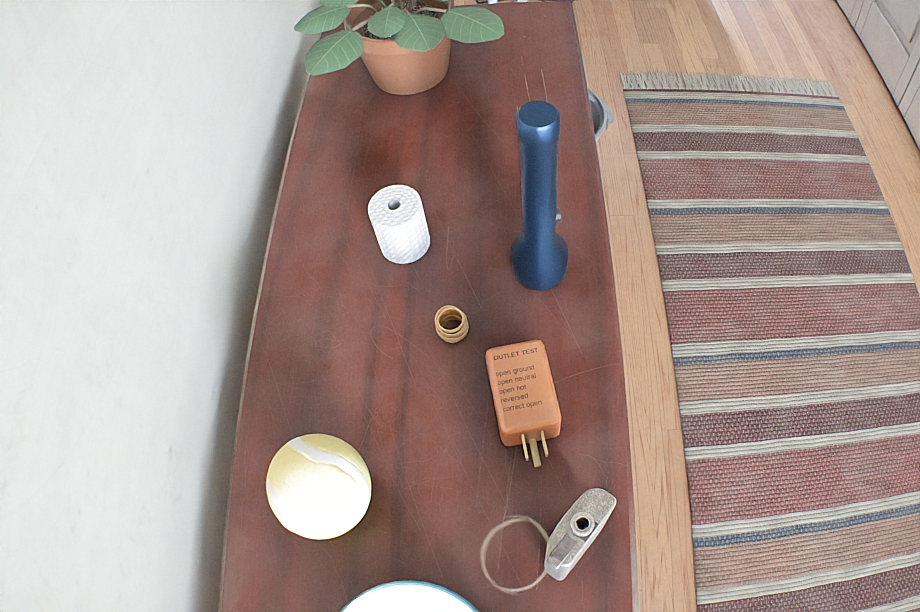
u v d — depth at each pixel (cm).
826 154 151.4
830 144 153.0
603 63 172.4
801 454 116.7
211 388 50.4
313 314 50.4
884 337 126.2
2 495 25.0
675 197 147.9
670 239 142.5
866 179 146.8
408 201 48.5
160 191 42.6
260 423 46.5
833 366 124.5
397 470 44.1
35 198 28.8
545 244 46.2
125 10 35.7
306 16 54.2
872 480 112.0
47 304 30.0
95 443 33.9
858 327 128.0
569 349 47.2
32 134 28.1
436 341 48.4
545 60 62.1
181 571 42.2
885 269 134.1
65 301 31.7
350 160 57.7
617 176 152.7
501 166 55.8
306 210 55.4
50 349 30.2
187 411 46.0
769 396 123.1
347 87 62.7
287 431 46.0
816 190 146.1
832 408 120.3
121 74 36.4
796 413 120.8
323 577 40.8
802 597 103.5
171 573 40.8
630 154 155.7
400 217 47.8
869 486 111.5
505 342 47.9
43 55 28.1
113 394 36.3
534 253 46.9
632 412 125.2
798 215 143.0
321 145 59.0
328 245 53.4
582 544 33.1
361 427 45.7
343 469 38.5
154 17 39.6
